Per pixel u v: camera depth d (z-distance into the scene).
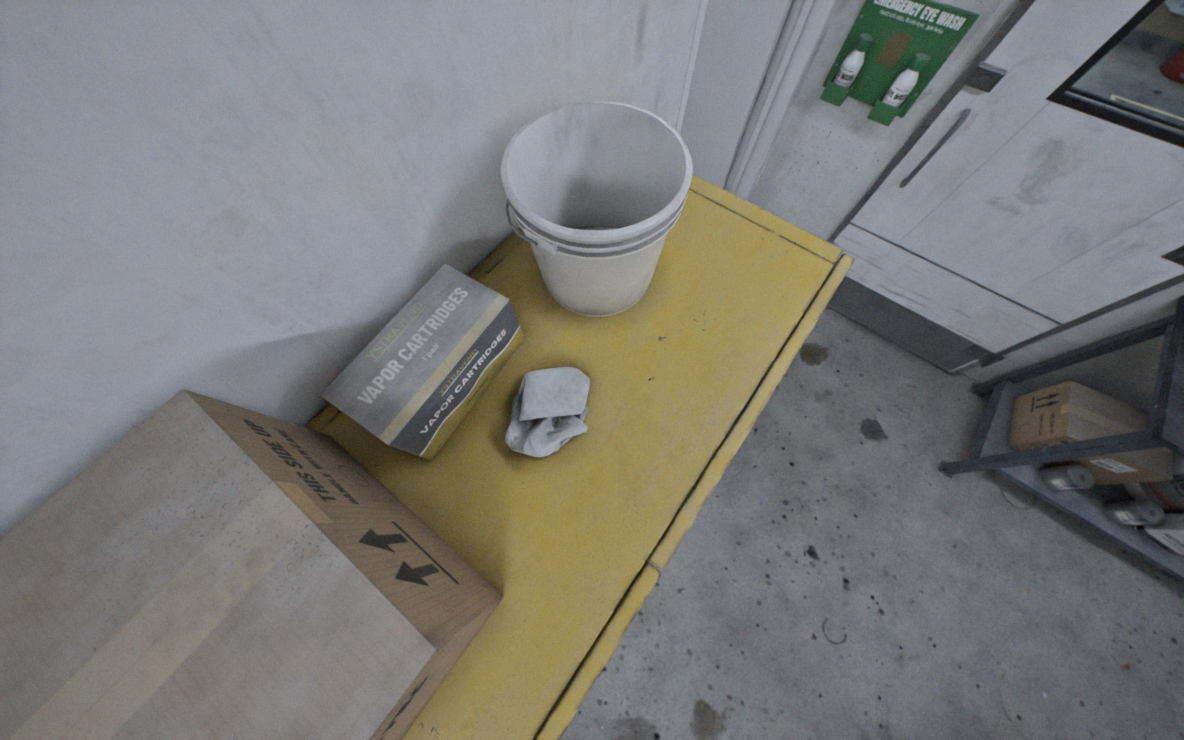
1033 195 1.428
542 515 0.431
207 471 0.278
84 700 0.226
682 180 0.399
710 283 0.553
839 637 1.743
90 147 0.225
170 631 0.239
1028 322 1.767
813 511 1.957
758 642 1.739
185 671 0.231
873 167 1.740
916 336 2.189
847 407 2.174
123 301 0.276
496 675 0.373
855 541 1.900
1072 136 1.260
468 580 0.368
